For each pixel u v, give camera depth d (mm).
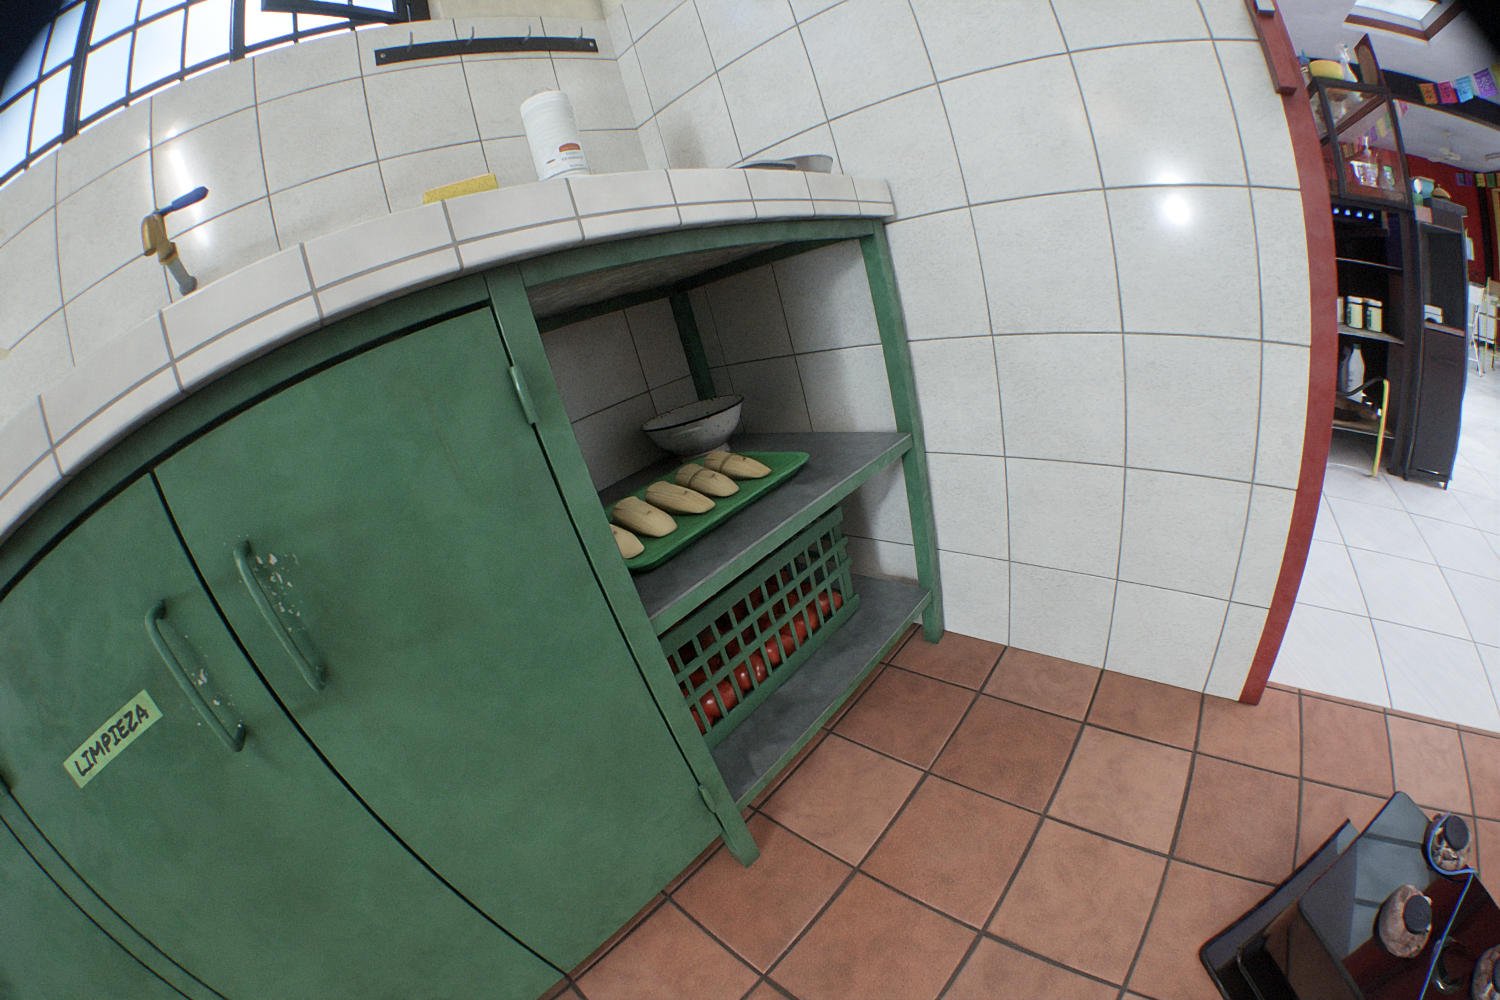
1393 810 261
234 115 329
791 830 764
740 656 781
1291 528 499
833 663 881
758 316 986
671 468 1021
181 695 212
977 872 610
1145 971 398
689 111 789
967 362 758
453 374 342
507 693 415
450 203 283
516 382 375
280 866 264
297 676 284
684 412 1095
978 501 877
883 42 517
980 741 811
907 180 645
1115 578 755
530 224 332
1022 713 833
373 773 332
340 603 305
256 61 303
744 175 468
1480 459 728
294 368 253
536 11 628
